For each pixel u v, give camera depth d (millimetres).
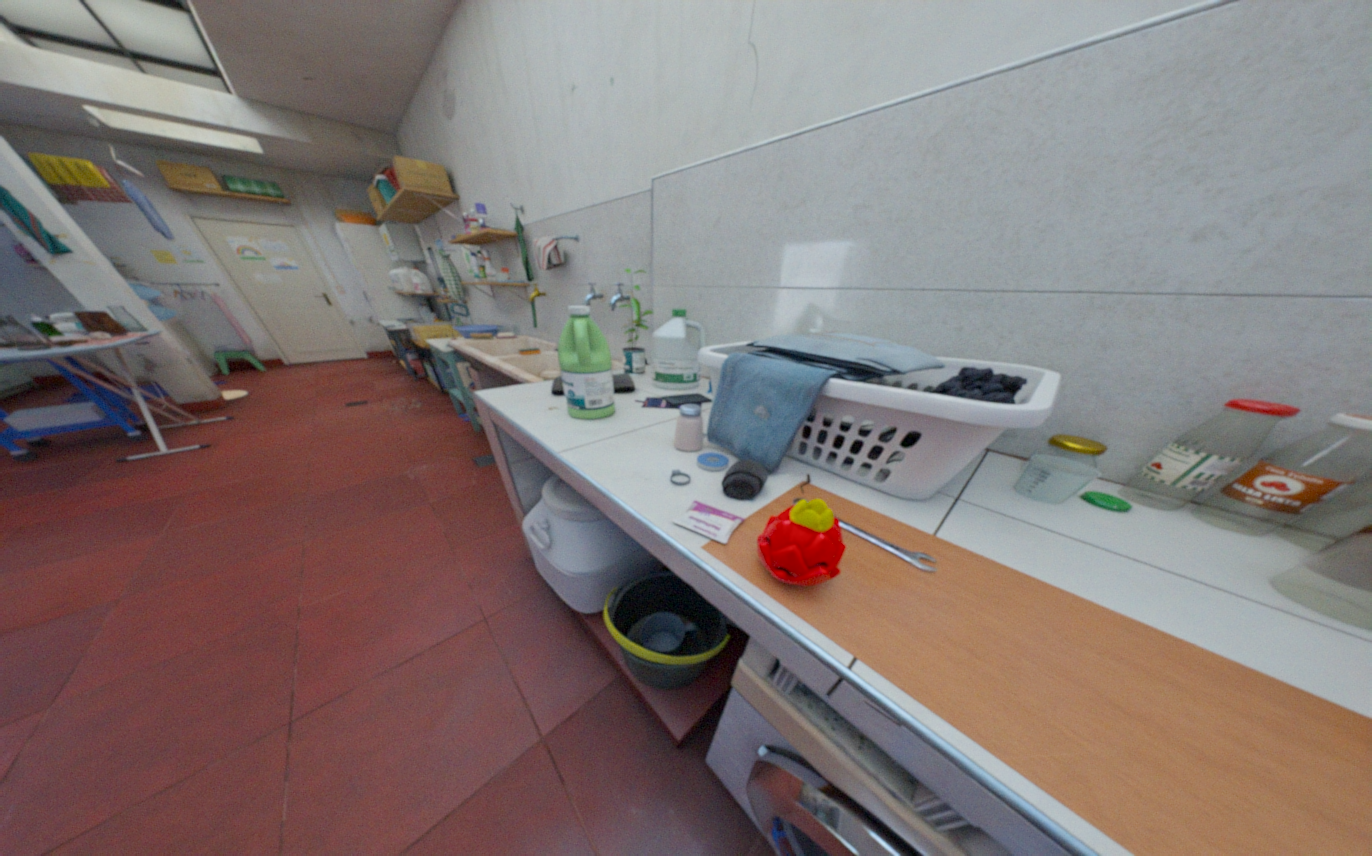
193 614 1097
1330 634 305
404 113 2410
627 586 917
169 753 776
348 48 1750
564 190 1417
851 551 388
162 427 2423
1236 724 237
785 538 307
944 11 493
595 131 1164
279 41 1710
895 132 575
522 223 1786
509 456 964
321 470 1945
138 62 2351
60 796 708
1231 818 194
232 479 1838
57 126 2756
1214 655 283
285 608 1124
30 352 1550
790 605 319
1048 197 486
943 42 505
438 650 1007
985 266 559
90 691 888
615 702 891
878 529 425
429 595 1183
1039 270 519
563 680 938
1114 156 437
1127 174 435
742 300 917
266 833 667
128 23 1996
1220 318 427
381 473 1929
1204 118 387
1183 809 197
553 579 975
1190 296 436
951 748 222
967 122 514
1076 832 188
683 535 408
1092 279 486
